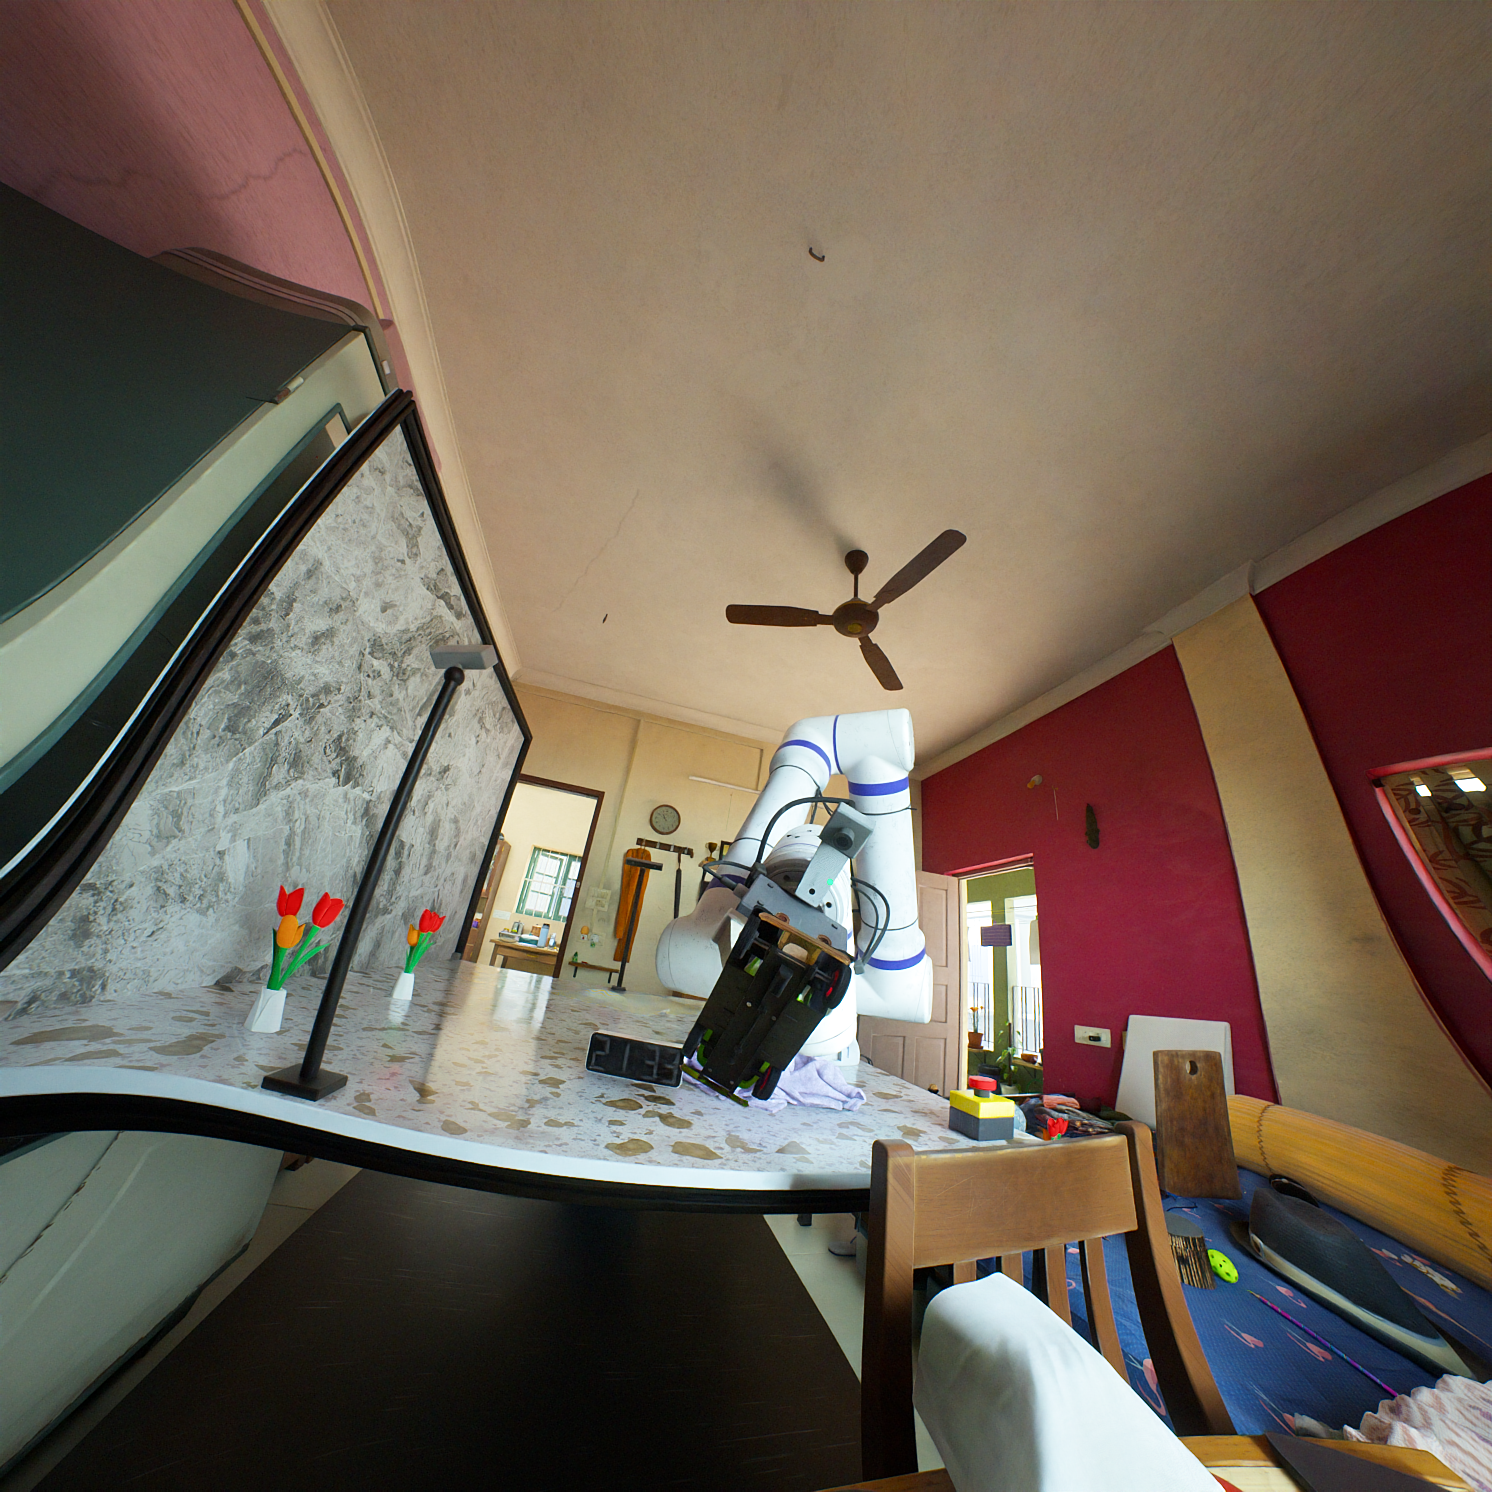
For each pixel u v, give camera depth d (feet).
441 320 4.411
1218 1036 4.963
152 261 1.982
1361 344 3.386
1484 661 3.656
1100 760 8.103
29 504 1.387
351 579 2.424
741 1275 3.105
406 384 3.334
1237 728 5.664
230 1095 1.085
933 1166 1.255
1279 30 2.441
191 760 1.626
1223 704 5.918
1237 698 5.723
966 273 3.571
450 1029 2.416
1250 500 4.787
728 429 5.492
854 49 2.534
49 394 1.564
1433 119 2.658
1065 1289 1.166
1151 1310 1.197
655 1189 1.337
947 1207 1.204
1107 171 2.804
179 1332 2.467
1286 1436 0.996
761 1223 3.933
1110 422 4.493
